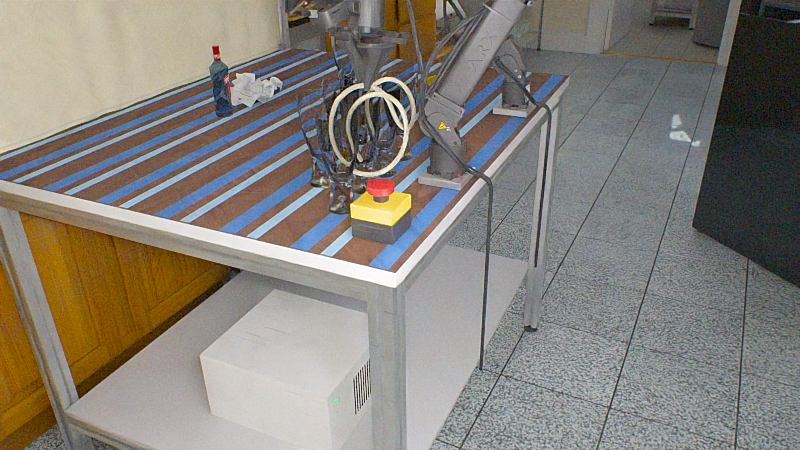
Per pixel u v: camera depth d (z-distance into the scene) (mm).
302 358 1386
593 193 3031
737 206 2468
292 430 1376
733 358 1985
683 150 3488
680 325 2134
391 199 966
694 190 3044
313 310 1540
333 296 1894
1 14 1249
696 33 5625
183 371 1613
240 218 1038
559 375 1928
